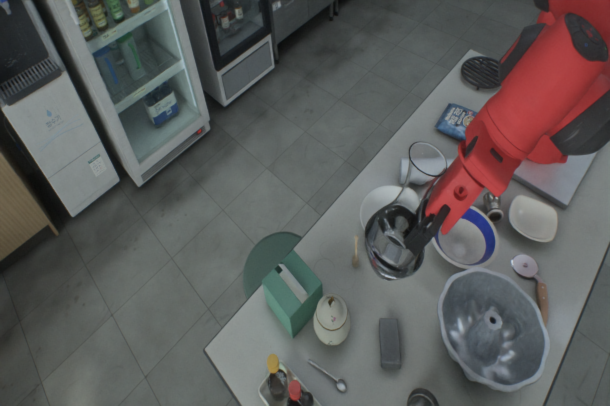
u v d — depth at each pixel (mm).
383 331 976
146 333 1943
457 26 3278
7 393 1844
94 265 2227
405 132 1429
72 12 1758
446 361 942
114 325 1989
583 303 988
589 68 450
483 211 1186
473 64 1593
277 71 3178
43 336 1998
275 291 1000
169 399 1742
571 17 466
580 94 470
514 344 923
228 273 2094
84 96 2471
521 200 1163
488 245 1053
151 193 2515
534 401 872
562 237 1105
